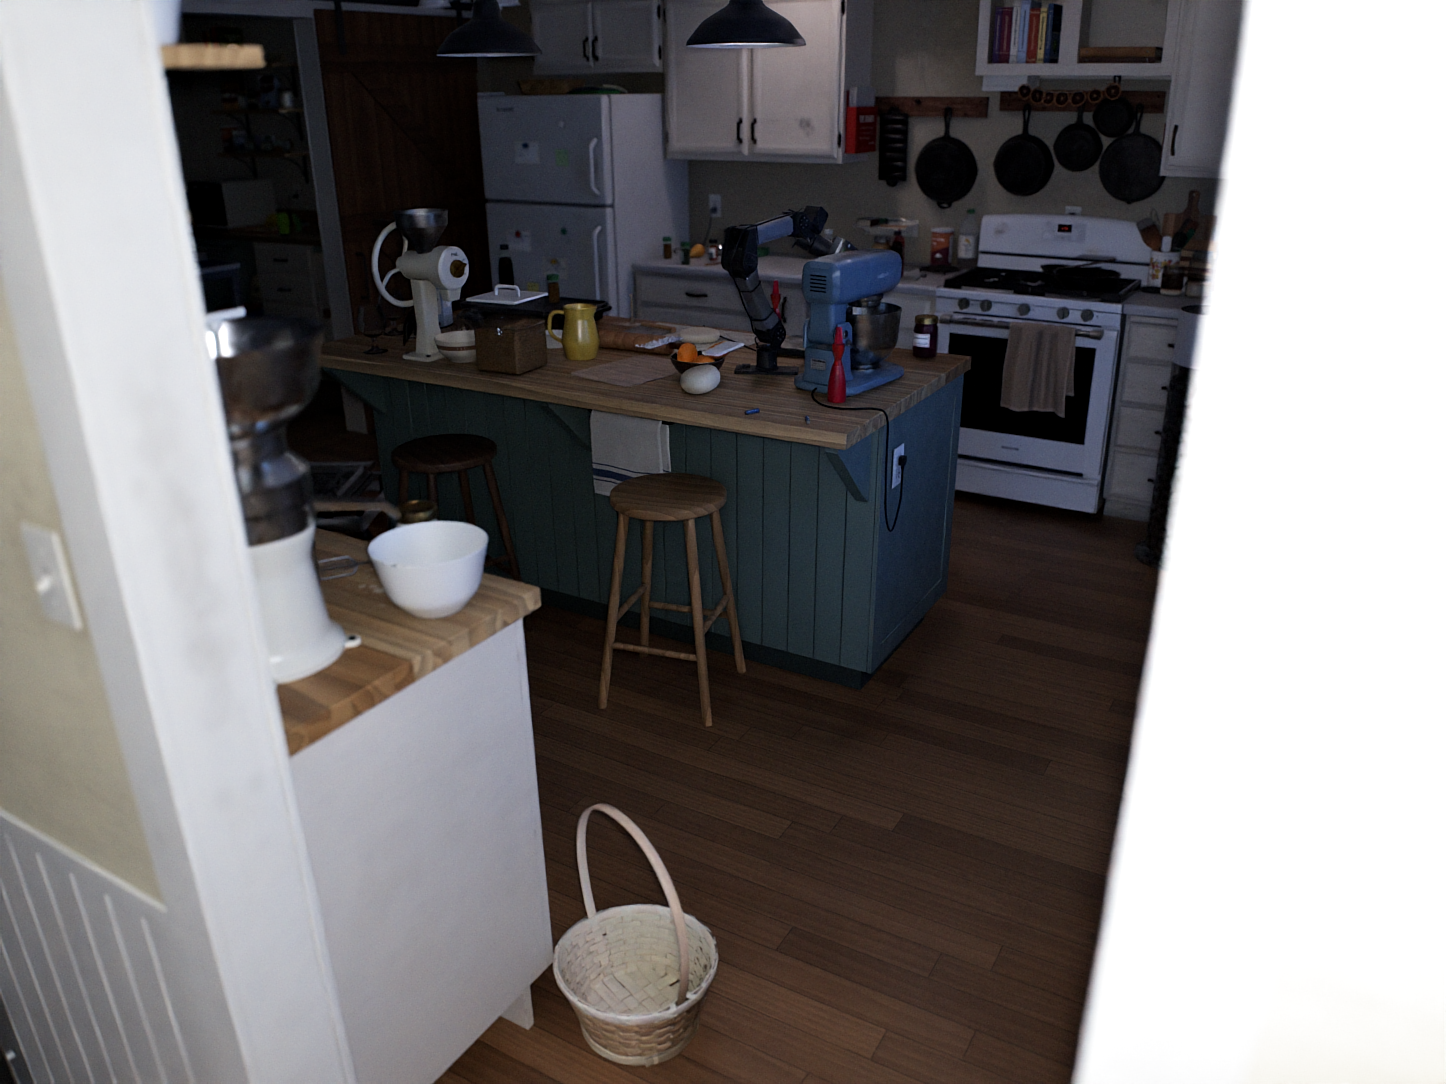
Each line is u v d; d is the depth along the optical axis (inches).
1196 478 20.23
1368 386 18.24
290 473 58.68
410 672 63.11
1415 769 20.48
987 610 148.58
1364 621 20.07
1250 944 22.89
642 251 211.33
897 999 84.78
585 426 132.15
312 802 58.70
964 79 188.81
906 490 125.11
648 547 128.34
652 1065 79.06
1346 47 16.75
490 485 135.77
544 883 80.30
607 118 193.88
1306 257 18.06
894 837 103.49
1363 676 20.41
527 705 74.28
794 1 186.38
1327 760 20.80
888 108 196.52
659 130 208.41
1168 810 22.82
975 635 141.80
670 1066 78.97
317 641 62.52
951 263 199.13
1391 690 20.23
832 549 122.73
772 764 114.95
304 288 258.34
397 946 67.07
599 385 121.96
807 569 125.37
